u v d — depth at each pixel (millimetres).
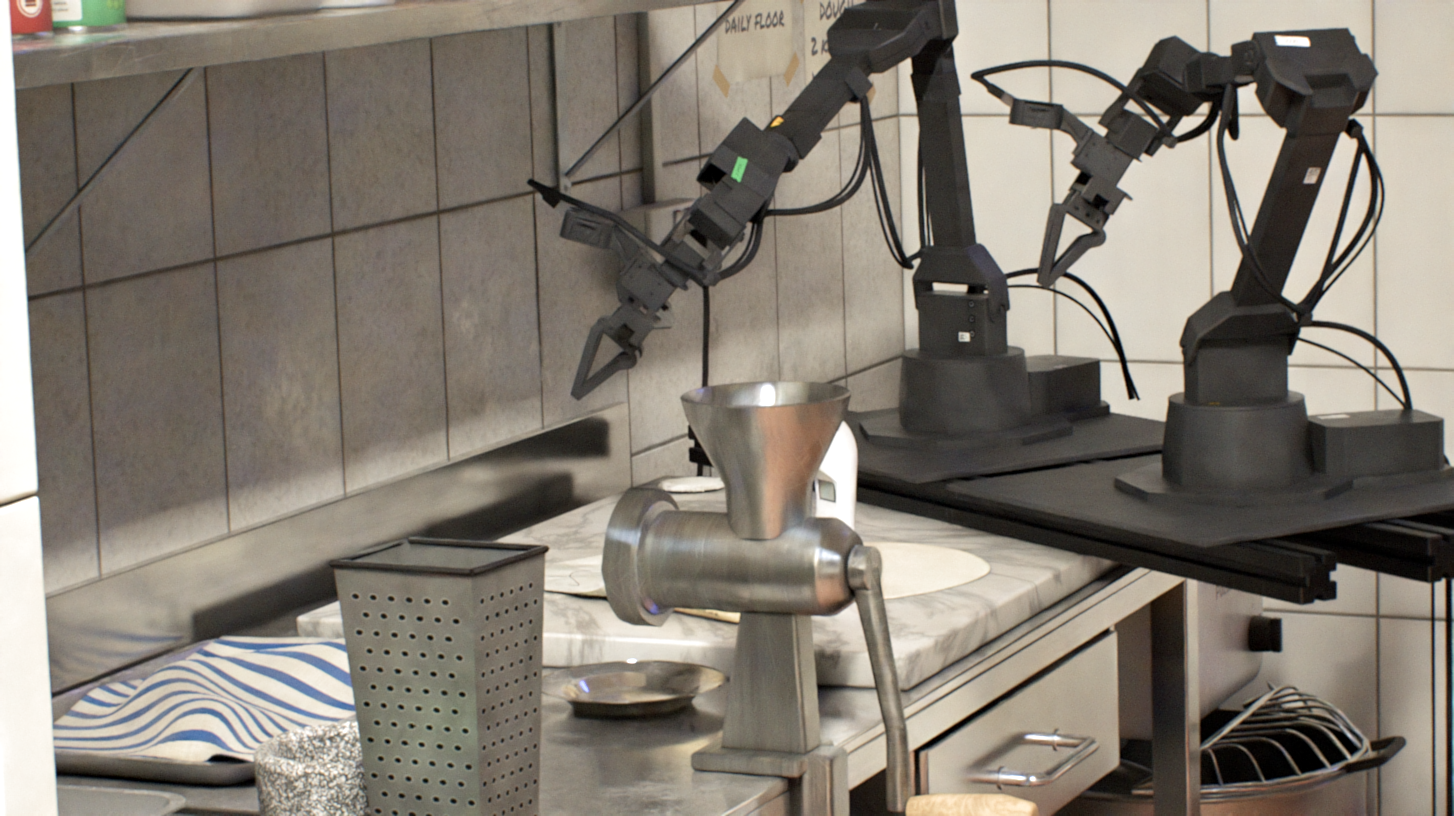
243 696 2926
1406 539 3200
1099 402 3884
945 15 3633
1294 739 4148
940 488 3543
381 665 2311
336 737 2515
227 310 3250
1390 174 4420
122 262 3100
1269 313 3352
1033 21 4572
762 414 2657
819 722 2886
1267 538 3196
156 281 3147
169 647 3120
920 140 3725
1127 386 3882
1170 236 4541
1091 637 3342
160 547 3165
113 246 3087
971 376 3710
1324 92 3192
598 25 3892
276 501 3335
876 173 3596
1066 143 4578
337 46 2815
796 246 4384
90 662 3014
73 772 2796
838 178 4494
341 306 3429
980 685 3085
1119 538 3324
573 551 3461
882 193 3601
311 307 3380
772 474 2685
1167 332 4561
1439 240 4408
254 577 3240
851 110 4525
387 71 3493
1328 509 3289
